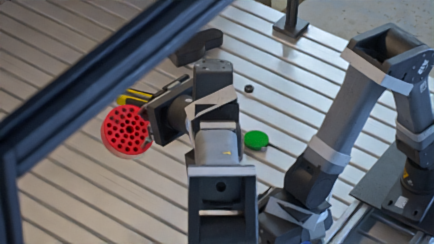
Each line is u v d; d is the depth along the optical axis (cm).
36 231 199.5
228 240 140.9
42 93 80.6
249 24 247.6
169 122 177.9
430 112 188.5
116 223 201.6
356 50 172.3
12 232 80.1
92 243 197.8
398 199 202.1
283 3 366.0
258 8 252.2
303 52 241.6
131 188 208.3
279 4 365.5
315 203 179.1
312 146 176.4
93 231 200.4
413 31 397.2
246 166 144.1
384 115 226.3
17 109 79.2
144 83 232.2
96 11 249.1
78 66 83.0
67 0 251.8
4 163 75.8
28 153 78.6
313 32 246.2
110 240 198.7
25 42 240.7
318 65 237.6
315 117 225.1
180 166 213.2
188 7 89.0
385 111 227.2
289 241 178.2
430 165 199.4
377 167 209.6
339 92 174.3
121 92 85.0
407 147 196.4
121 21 246.7
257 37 244.1
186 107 169.5
